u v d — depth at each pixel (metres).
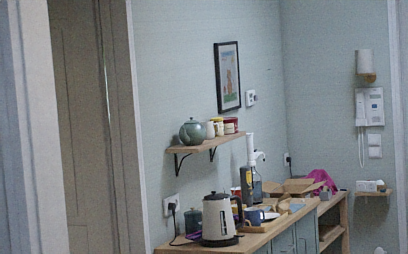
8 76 1.665
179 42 4.336
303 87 5.715
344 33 5.559
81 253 4.085
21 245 1.702
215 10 4.754
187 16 4.428
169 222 4.192
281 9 5.709
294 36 5.696
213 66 4.713
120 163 3.947
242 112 5.080
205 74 4.614
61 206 1.792
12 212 1.701
